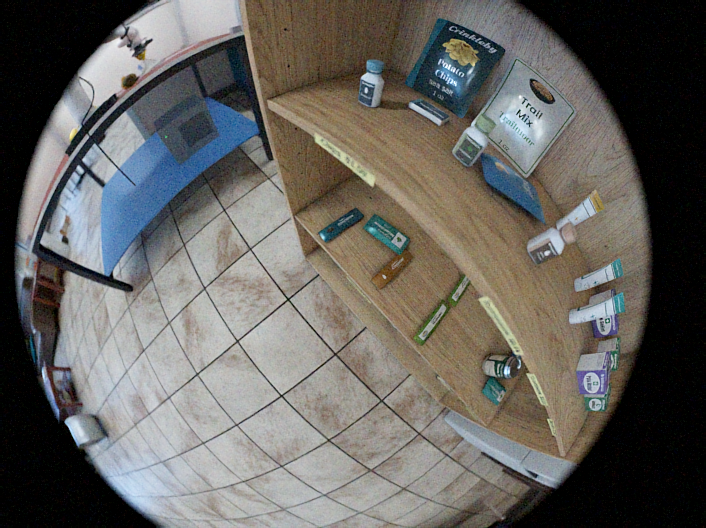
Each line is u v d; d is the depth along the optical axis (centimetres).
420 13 12.1
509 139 17.9
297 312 89.9
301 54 17.6
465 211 16.5
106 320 76.7
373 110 21.0
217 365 79.2
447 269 52.0
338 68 23.3
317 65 20.8
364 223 55.3
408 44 20.3
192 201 107.4
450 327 46.9
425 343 45.6
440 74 18.8
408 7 12.0
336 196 57.8
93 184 122.6
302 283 94.1
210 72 117.4
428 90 23.0
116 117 26.0
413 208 16.9
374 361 83.9
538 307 13.6
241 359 81.4
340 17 13.3
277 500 51.2
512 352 43.5
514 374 31.3
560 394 9.5
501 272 14.7
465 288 48.8
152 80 27.8
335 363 83.3
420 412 75.0
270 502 49.8
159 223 102.1
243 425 69.8
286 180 41.3
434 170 17.9
